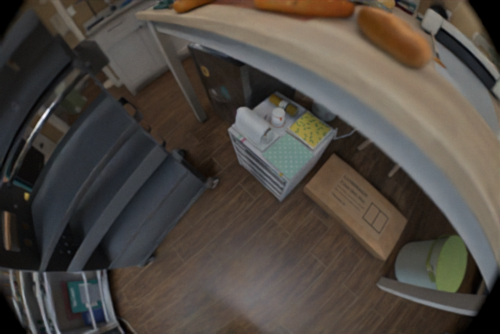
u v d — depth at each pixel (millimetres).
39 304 269
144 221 638
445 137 109
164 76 1693
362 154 1037
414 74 150
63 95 391
